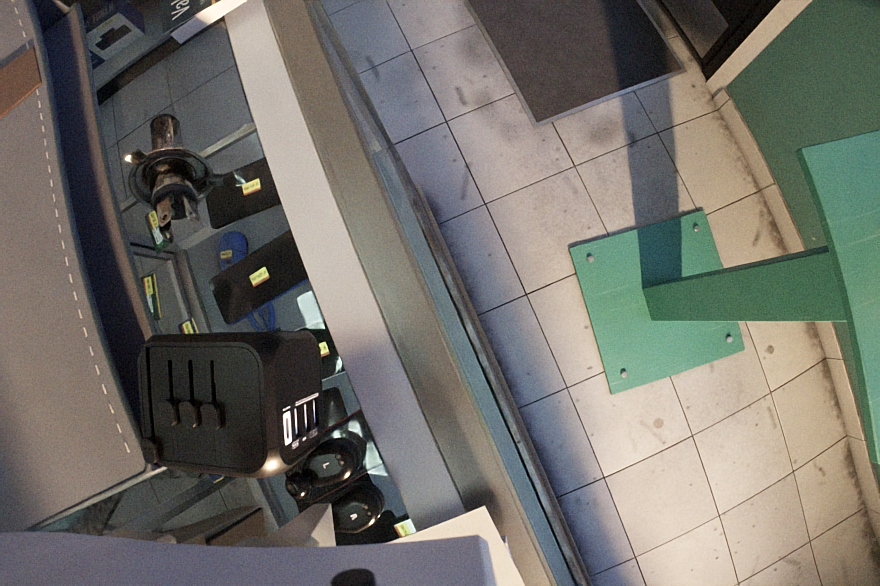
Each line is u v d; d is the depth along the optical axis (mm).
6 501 162
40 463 161
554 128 1142
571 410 1090
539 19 1161
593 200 1119
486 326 1124
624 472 1066
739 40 900
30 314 167
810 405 1024
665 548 1039
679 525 1040
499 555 166
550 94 1143
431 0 1201
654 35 1127
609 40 1138
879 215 300
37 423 163
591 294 1092
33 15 182
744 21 848
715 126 1099
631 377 1069
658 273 1079
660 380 1073
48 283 166
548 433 1091
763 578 998
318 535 95
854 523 978
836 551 977
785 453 1022
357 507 166
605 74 1133
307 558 56
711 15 952
